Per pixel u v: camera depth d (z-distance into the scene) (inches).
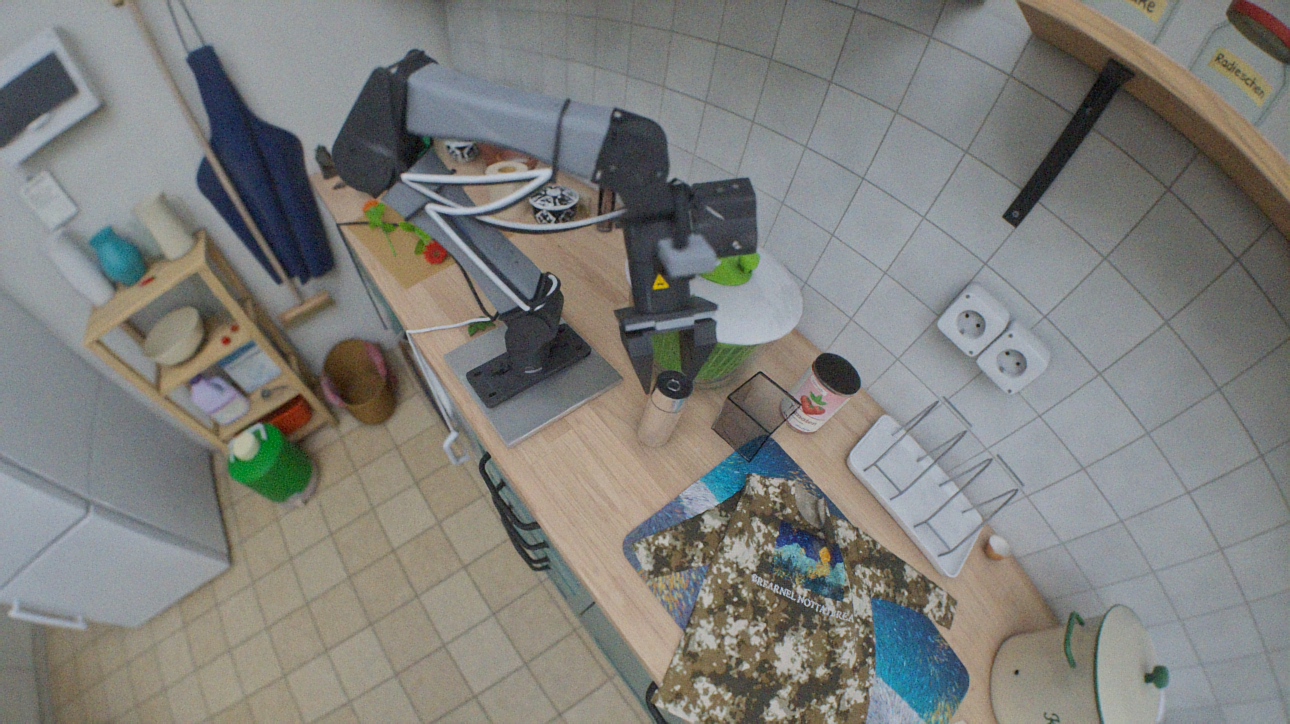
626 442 21.37
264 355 52.25
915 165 12.99
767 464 20.26
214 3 20.86
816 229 19.85
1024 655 11.93
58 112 17.31
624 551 18.42
